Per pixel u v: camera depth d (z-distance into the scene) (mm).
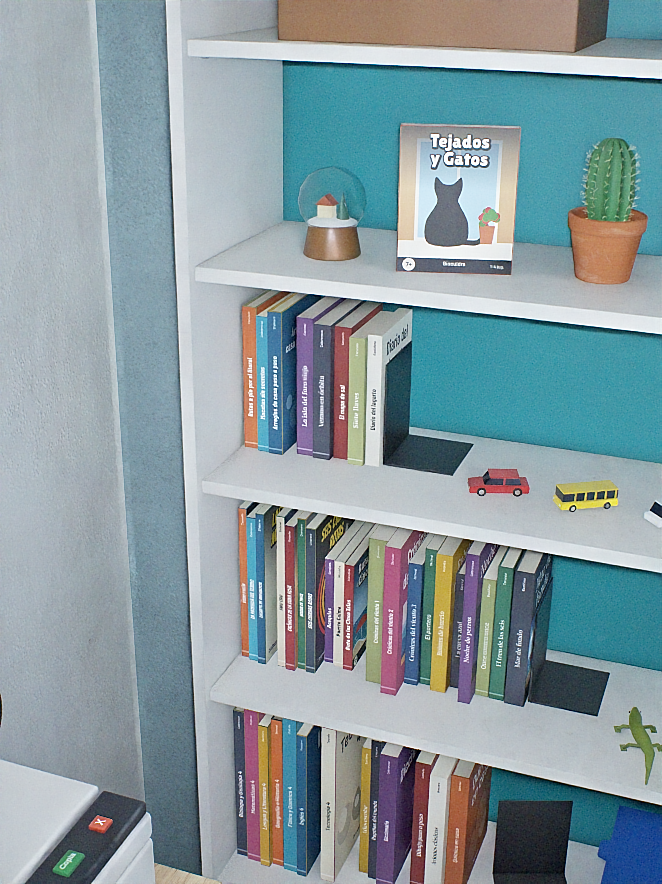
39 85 1581
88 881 1129
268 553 1665
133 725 2125
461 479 1546
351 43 1293
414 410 1702
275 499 1507
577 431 1626
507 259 1397
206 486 1538
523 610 1574
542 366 1611
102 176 1759
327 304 1597
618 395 1588
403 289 1345
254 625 1706
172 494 1933
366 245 1534
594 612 1716
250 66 1495
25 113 1561
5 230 1559
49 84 1602
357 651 1717
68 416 1773
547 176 1517
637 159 1470
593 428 1617
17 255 1593
